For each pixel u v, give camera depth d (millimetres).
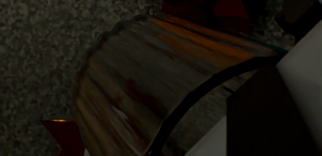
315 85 86
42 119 364
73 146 332
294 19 137
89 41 362
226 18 349
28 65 364
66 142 332
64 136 332
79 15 362
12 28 364
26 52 364
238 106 93
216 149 95
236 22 347
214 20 351
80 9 362
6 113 365
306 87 87
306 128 58
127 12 360
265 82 92
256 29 357
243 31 346
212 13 357
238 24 347
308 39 99
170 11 350
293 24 136
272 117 72
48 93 364
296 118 64
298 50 99
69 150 332
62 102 363
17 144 365
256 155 64
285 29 150
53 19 362
